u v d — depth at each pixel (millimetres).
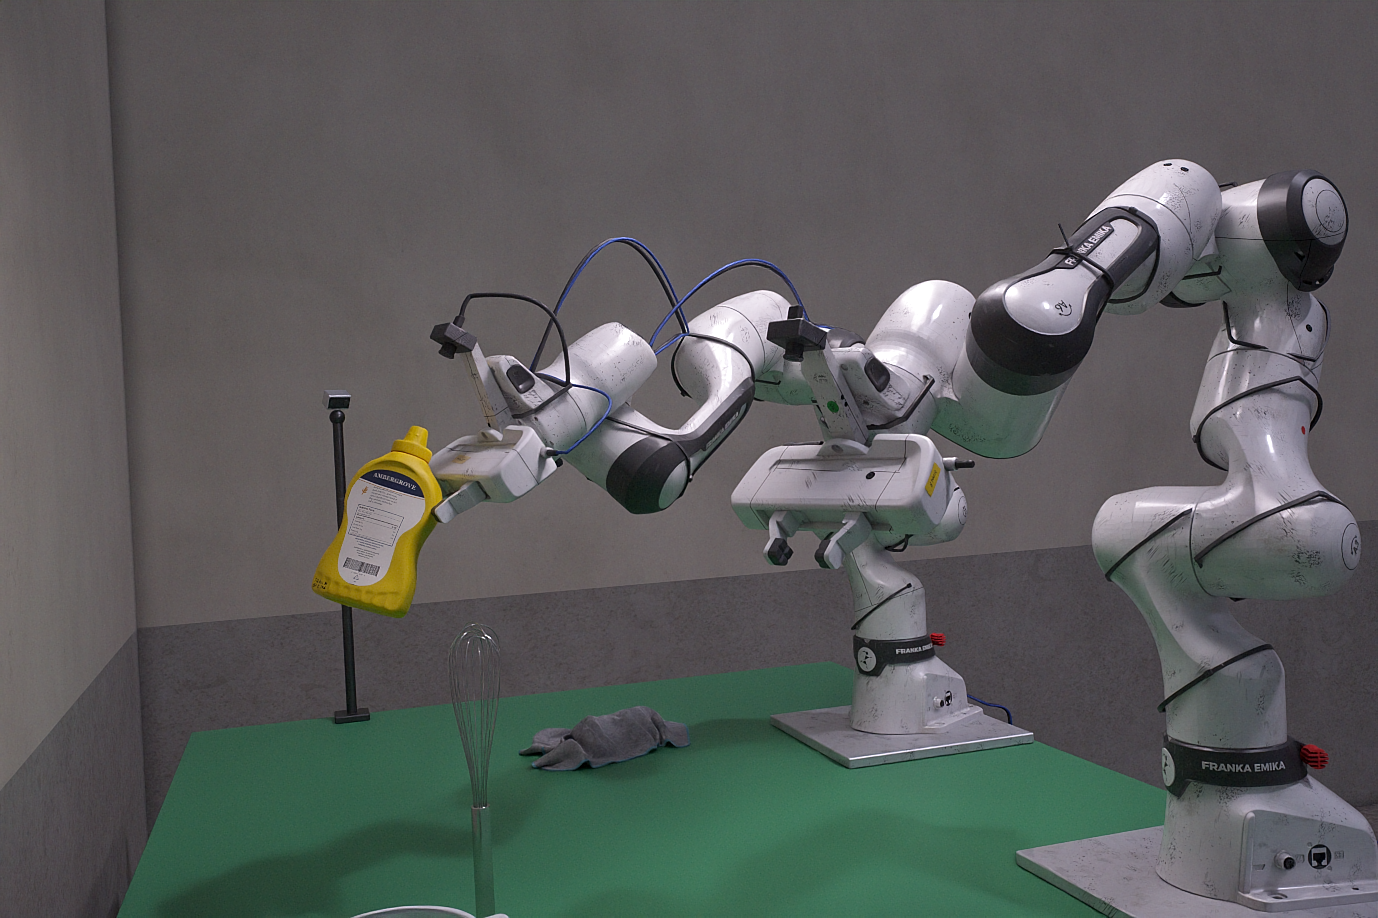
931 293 1096
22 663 1483
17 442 1518
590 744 1795
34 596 1574
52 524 1721
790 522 1021
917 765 1689
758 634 3112
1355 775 3776
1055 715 3410
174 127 2661
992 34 3357
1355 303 3790
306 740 2009
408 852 1422
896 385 1021
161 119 2652
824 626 3175
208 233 2682
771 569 3126
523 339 2915
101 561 2165
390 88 2815
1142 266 1078
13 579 1457
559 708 2164
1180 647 1167
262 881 1347
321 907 1261
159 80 2651
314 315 2756
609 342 1309
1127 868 1223
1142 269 1081
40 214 1748
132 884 1357
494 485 1158
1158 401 3536
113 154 2620
